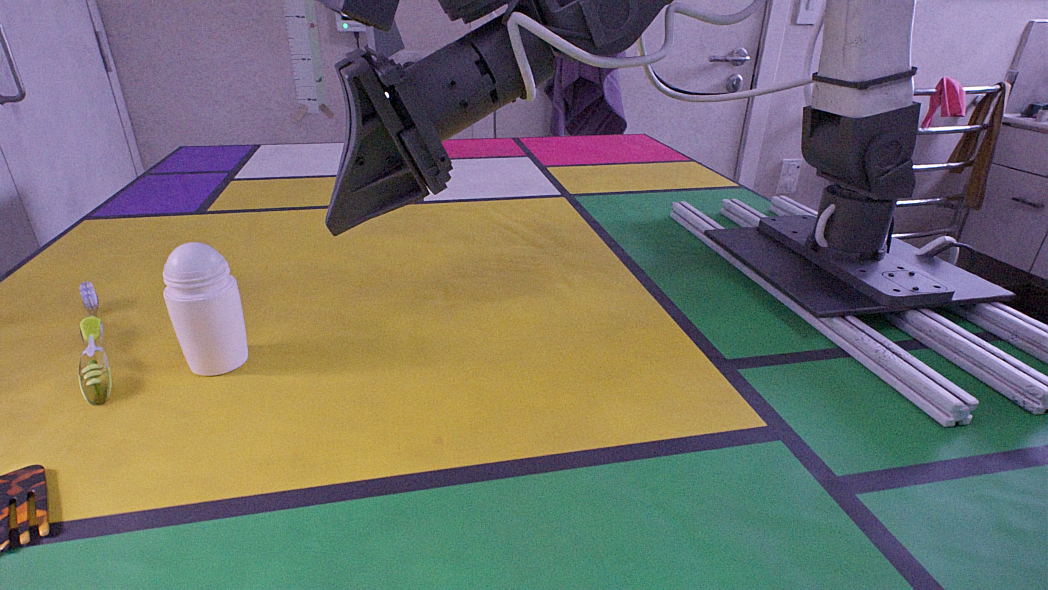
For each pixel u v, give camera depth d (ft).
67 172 3.877
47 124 3.700
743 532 1.029
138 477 1.125
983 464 1.192
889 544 1.012
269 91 5.018
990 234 7.066
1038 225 6.542
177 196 2.673
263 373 1.437
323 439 1.227
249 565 0.955
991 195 7.015
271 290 1.840
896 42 1.541
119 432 1.239
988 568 0.974
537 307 1.765
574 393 1.383
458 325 1.661
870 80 1.546
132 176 4.849
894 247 2.013
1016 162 6.711
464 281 1.920
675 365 1.496
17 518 1.020
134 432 1.239
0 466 1.147
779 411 1.334
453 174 3.081
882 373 1.446
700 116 6.014
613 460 1.183
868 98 1.568
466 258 2.090
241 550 0.981
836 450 1.221
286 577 0.936
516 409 1.325
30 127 3.521
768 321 1.710
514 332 1.631
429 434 1.245
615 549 0.992
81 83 4.165
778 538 1.019
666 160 3.419
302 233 2.284
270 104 5.063
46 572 0.941
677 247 2.213
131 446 1.201
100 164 4.329
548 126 5.705
